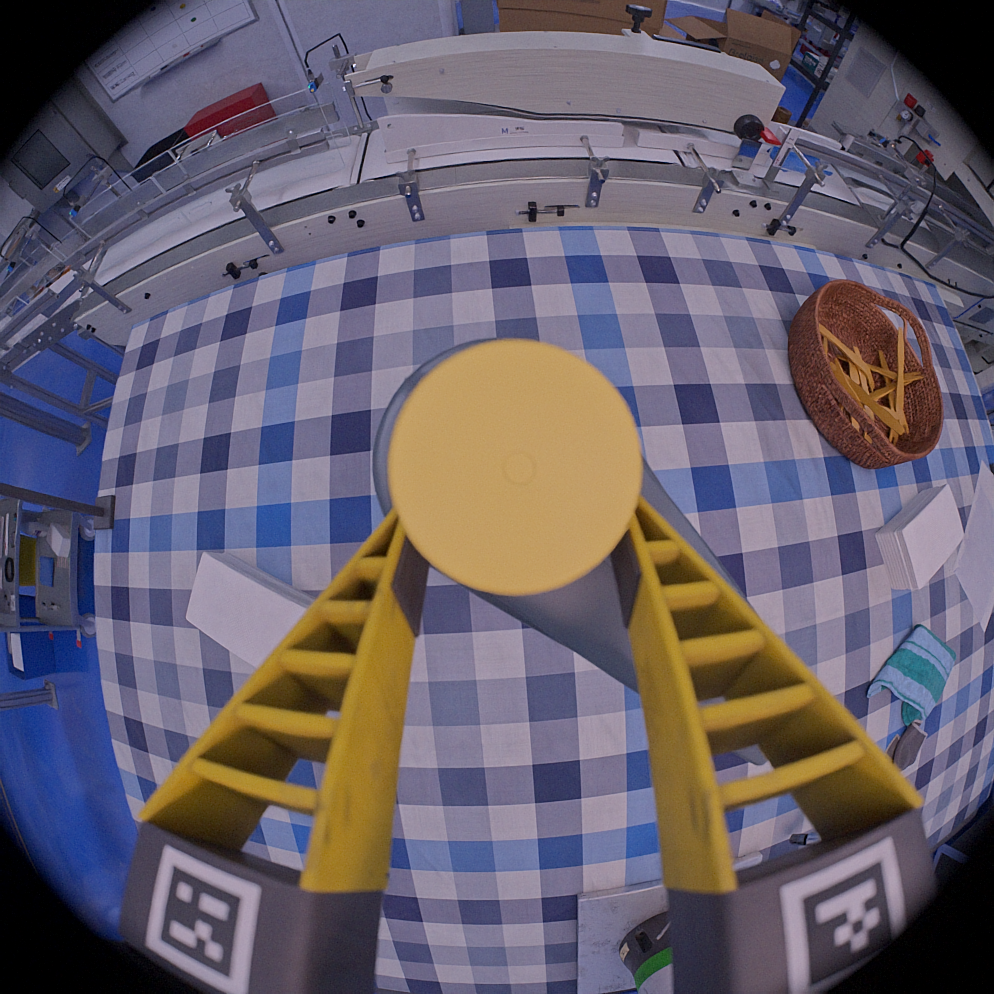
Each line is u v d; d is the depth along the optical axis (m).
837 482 0.475
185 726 0.451
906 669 0.390
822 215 0.611
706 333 0.527
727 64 0.419
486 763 0.434
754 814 0.390
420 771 0.434
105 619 0.488
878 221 0.597
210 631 0.419
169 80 1.012
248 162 0.554
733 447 0.493
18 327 0.622
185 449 0.536
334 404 0.532
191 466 0.529
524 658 0.458
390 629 0.073
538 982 0.341
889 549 0.429
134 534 0.514
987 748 0.332
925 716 0.375
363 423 0.524
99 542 0.516
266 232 0.640
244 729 0.055
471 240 0.577
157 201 0.552
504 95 0.524
